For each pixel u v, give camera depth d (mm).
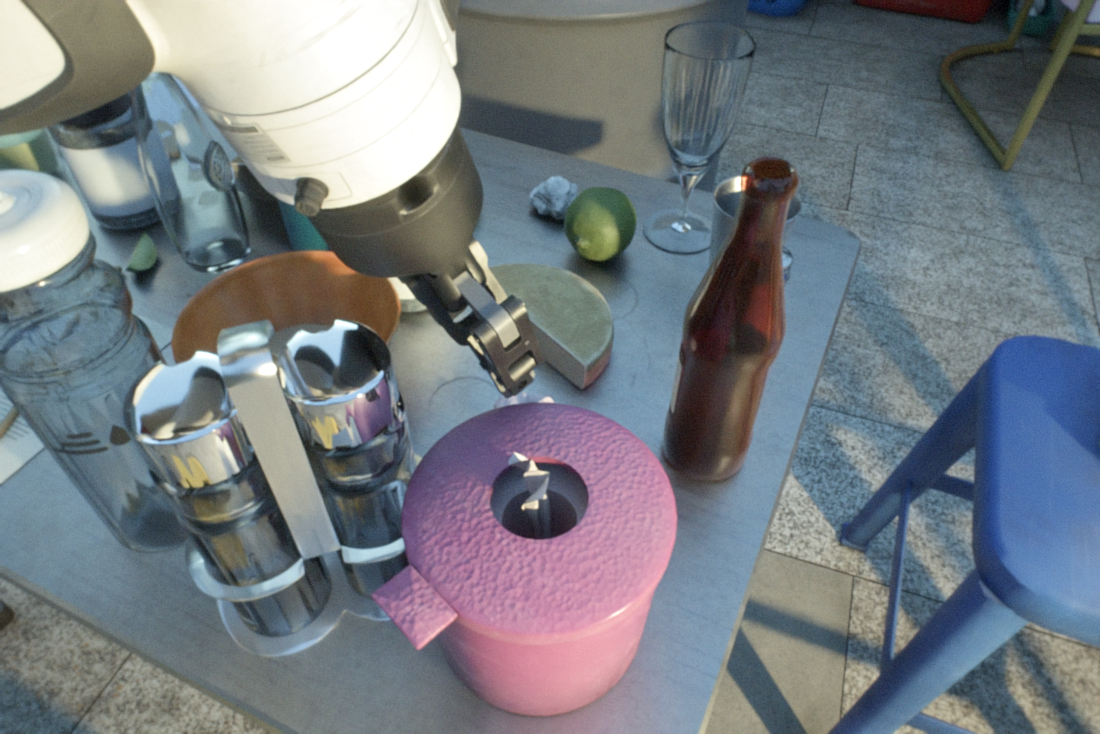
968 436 817
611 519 360
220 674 426
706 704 419
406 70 255
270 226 716
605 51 1038
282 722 409
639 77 1080
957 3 2333
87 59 211
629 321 632
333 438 343
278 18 221
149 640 439
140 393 325
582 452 387
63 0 199
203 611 452
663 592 464
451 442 393
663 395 575
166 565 472
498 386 418
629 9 992
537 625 327
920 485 913
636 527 358
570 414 407
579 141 1132
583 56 1039
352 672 428
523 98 1087
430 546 351
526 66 1052
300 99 239
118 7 208
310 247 658
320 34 229
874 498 995
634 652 424
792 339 619
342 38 233
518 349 356
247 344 309
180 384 328
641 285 664
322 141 254
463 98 1121
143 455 324
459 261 336
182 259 680
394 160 271
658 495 372
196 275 665
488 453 386
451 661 411
